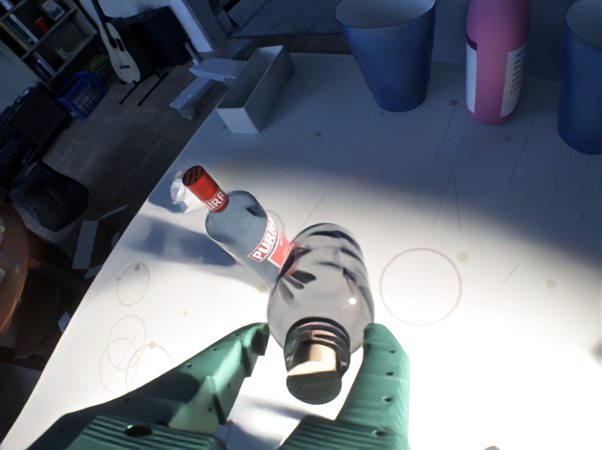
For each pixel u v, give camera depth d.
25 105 2.182
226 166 0.413
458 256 0.263
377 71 0.310
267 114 0.430
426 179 0.309
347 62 0.440
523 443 0.178
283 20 2.134
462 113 0.332
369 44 0.279
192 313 0.323
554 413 0.179
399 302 0.262
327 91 0.421
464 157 0.306
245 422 0.252
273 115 0.433
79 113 2.465
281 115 0.427
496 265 0.247
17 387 1.333
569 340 0.198
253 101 0.400
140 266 0.381
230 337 0.099
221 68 1.651
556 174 0.262
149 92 2.244
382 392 0.068
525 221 0.254
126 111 2.268
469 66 0.276
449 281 0.255
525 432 0.181
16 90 2.411
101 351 0.338
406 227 0.292
